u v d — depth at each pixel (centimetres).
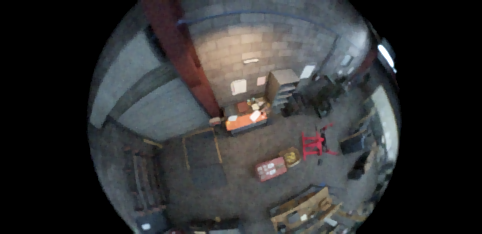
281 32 134.7
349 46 150.5
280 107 337.3
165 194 242.4
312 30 126.2
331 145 319.6
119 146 136.4
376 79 283.1
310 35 139.6
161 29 44.1
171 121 256.9
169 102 196.3
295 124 364.0
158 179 264.8
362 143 185.0
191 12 68.0
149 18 24.4
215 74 190.7
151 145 324.1
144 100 152.1
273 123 368.4
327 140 329.9
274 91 247.2
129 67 50.2
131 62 48.0
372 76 331.2
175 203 242.0
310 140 336.1
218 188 282.3
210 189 279.9
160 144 331.6
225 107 300.2
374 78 309.8
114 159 94.3
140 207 101.0
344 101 407.1
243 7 83.2
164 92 166.9
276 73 223.5
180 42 69.2
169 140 348.2
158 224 119.3
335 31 113.0
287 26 121.9
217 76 197.3
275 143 339.4
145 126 220.7
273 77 226.1
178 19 67.9
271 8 87.7
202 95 167.3
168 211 217.1
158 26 39.1
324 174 276.2
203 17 82.9
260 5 82.2
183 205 243.3
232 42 138.2
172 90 172.4
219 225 189.6
